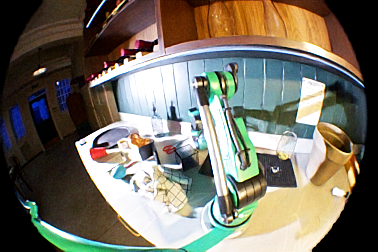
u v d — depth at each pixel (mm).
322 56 80
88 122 2625
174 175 381
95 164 501
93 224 619
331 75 153
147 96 794
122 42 705
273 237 113
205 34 436
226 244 154
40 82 1557
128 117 1046
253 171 141
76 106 1950
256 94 434
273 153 443
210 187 364
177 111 705
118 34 534
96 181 387
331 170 103
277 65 331
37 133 1619
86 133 2577
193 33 417
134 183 368
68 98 1718
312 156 223
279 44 143
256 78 407
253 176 138
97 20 552
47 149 1996
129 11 320
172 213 280
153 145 514
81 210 734
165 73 638
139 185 360
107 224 694
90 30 616
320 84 220
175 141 684
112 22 361
